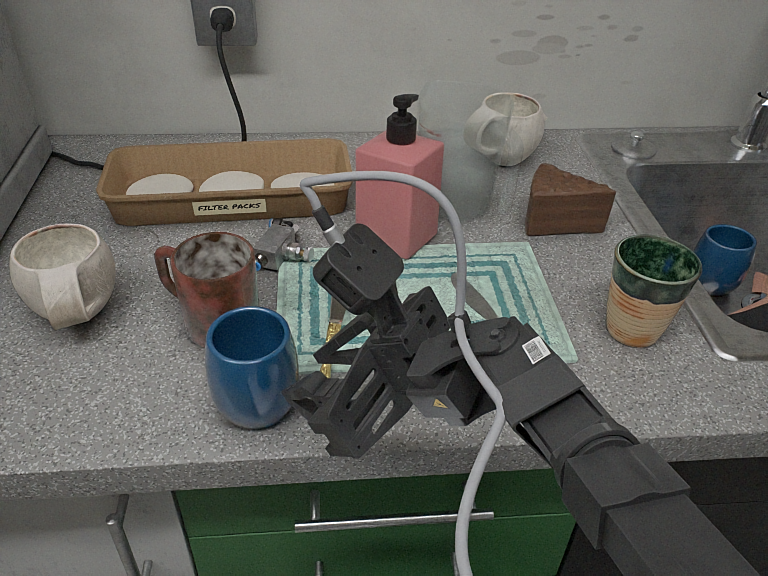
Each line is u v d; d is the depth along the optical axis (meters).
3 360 0.686
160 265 0.713
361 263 0.450
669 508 0.308
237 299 0.671
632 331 0.708
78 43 0.974
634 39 1.044
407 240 0.804
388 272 0.457
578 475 0.324
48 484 0.599
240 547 0.765
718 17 1.034
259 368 0.570
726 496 0.788
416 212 0.795
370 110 1.078
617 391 0.679
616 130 1.122
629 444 0.342
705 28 1.043
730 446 0.656
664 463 0.330
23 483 0.595
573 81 1.078
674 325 0.757
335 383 0.495
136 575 0.703
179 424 0.630
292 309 0.751
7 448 0.605
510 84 1.072
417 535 0.783
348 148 1.047
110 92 1.023
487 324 0.438
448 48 1.026
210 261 0.723
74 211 0.892
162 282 0.729
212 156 0.948
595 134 1.100
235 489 0.696
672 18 1.029
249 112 1.062
